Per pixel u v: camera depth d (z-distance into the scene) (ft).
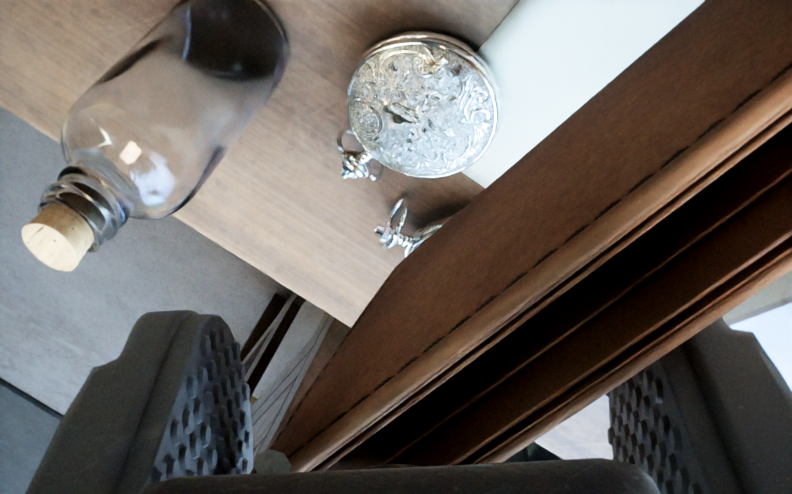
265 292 6.304
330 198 1.007
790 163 0.304
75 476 0.296
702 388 0.313
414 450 0.390
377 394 0.339
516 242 0.349
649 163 0.296
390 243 0.931
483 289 0.336
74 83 1.015
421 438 0.384
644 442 0.361
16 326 7.979
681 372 0.322
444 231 0.553
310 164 0.980
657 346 0.296
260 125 0.963
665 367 0.326
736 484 0.273
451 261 0.420
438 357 0.321
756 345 0.331
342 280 1.103
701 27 0.416
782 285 0.832
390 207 0.985
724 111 0.278
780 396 0.303
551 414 0.318
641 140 0.323
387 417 0.341
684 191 0.280
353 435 0.345
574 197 0.334
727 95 0.287
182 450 0.334
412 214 0.981
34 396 8.924
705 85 0.315
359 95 0.819
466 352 0.317
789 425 0.290
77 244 0.661
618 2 0.726
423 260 0.507
